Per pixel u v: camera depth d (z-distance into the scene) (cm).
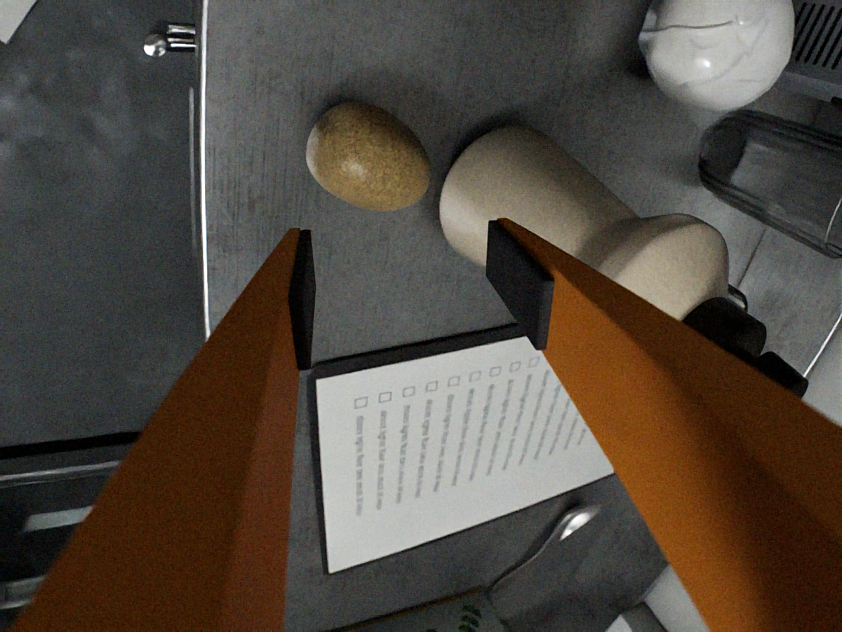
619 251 16.0
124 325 115.2
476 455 38.9
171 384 129.0
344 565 40.4
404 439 34.4
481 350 32.6
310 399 29.3
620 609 57.4
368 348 29.4
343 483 34.5
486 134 23.4
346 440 32.2
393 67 21.3
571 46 23.9
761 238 40.1
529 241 9.1
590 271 7.7
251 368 5.2
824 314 35.7
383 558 42.4
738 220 37.3
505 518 47.7
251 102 19.8
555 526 52.6
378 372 30.1
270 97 20.0
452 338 31.3
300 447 31.6
